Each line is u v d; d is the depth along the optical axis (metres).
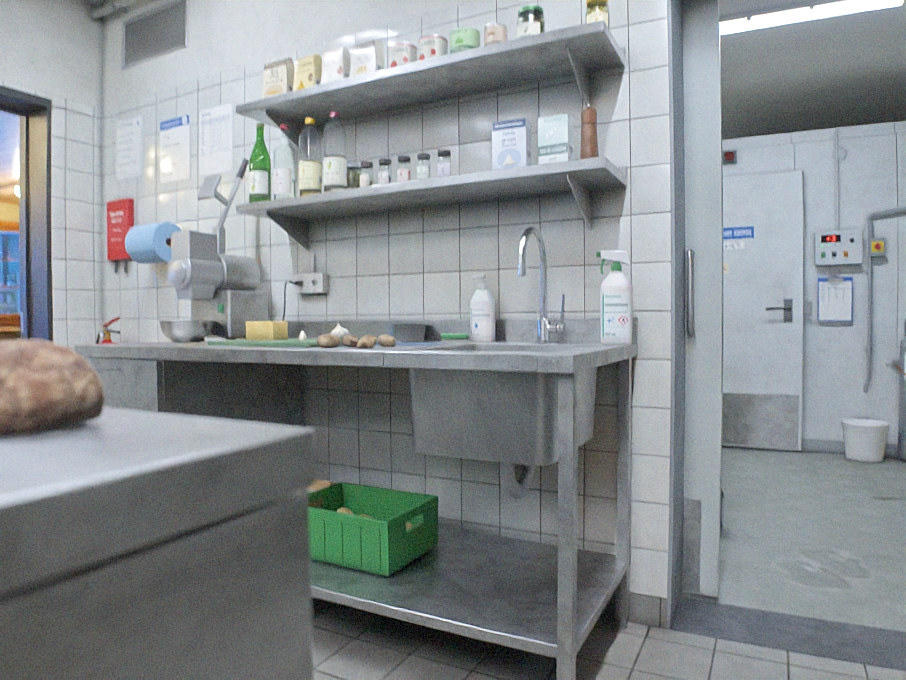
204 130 2.781
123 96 3.063
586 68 1.929
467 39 1.953
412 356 1.488
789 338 4.414
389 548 1.774
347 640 1.861
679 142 1.967
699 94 2.067
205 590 0.340
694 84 2.073
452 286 2.218
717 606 2.041
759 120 5.230
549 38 1.736
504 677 1.657
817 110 4.940
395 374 2.341
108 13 3.114
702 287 2.085
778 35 3.621
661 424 1.897
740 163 4.606
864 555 2.442
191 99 2.821
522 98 2.073
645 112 1.888
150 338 3.000
